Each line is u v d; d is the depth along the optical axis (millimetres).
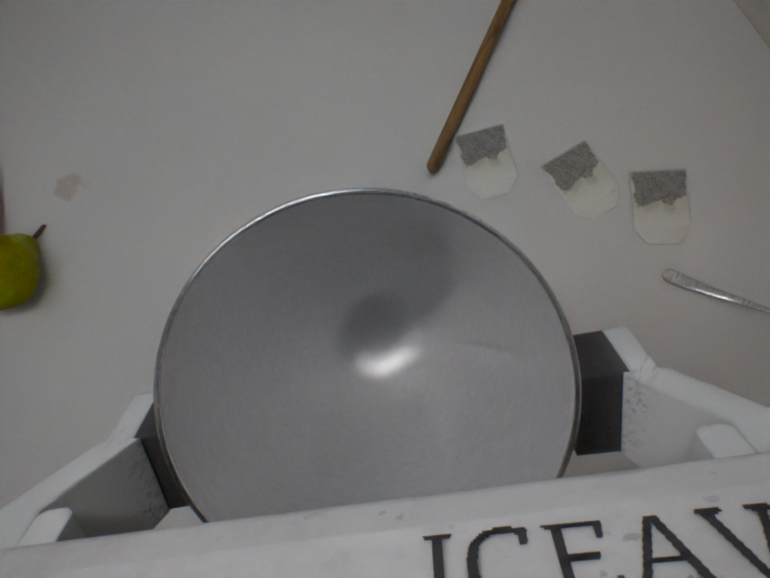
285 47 588
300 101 571
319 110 565
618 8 540
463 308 142
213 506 105
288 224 107
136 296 551
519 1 558
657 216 489
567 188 504
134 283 555
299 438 137
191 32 610
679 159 500
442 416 142
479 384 137
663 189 490
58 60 630
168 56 608
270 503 117
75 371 544
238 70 590
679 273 476
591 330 479
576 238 498
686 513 65
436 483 127
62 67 627
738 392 452
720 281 472
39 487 98
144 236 564
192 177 571
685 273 478
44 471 526
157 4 626
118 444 107
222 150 572
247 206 554
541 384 112
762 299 464
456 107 530
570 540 64
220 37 603
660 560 60
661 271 481
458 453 131
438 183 529
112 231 571
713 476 70
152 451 110
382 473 134
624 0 541
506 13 545
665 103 513
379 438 144
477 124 536
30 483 526
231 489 111
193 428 109
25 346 558
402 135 546
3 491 528
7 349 560
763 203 481
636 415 104
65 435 531
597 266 490
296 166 556
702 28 523
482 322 136
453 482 124
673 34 526
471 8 565
